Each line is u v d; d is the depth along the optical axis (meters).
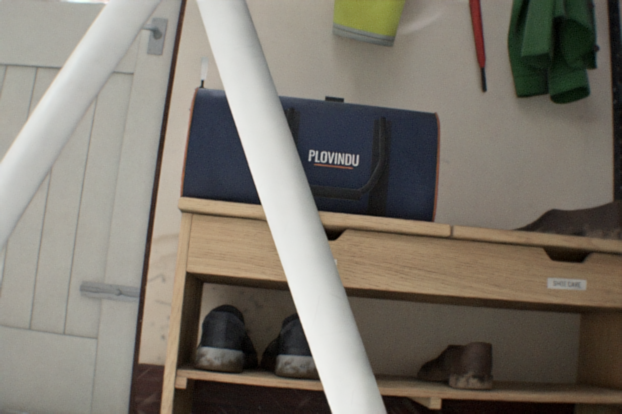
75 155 1.707
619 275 1.144
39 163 0.223
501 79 1.617
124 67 1.745
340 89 1.579
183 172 1.145
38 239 1.663
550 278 1.133
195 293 1.273
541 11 1.474
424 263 1.120
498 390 1.157
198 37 1.574
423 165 1.179
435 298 1.276
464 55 1.620
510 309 1.468
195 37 1.574
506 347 1.505
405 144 1.183
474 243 1.133
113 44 0.232
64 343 1.611
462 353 1.160
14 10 1.750
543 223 1.279
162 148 1.659
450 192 1.557
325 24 1.605
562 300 1.128
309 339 0.206
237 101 0.214
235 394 1.411
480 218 1.552
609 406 1.288
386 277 1.111
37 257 1.655
